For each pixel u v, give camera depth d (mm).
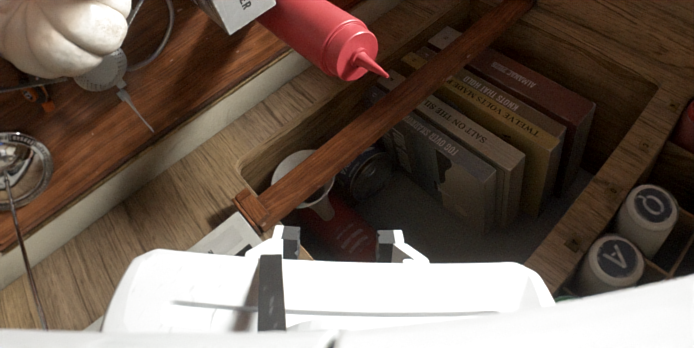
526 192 571
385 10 647
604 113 596
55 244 436
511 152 499
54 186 412
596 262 350
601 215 393
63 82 382
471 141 517
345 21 378
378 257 259
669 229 358
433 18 637
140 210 465
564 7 583
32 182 383
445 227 665
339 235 562
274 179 525
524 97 555
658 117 457
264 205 436
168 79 459
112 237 444
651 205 371
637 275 336
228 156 504
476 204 529
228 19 377
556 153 506
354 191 595
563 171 578
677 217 365
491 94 568
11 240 398
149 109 457
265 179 544
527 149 518
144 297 178
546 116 531
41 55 275
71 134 406
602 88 575
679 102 465
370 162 591
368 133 483
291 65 570
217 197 466
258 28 512
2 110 351
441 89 588
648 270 372
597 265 348
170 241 434
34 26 271
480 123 563
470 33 572
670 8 467
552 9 600
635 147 436
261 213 421
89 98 406
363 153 604
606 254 352
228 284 195
